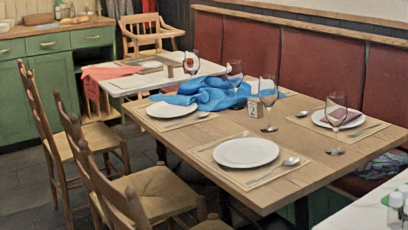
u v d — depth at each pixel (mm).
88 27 2797
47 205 1963
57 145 1794
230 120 1546
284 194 1069
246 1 2733
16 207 1877
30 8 2764
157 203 1448
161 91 2761
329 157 1296
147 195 1521
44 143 1835
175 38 3567
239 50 2789
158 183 1594
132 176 1614
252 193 1062
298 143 1385
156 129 1413
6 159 2361
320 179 1162
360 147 1379
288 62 2469
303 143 1387
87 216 1945
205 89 1755
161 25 3734
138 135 3023
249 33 2707
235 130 1458
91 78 1981
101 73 2034
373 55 2066
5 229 1674
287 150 1319
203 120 1520
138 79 1971
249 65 2721
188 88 1743
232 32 2835
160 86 1944
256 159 1223
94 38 2857
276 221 2125
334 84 2240
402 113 1972
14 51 2375
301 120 1578
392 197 925
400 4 1983
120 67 2167
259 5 2646
